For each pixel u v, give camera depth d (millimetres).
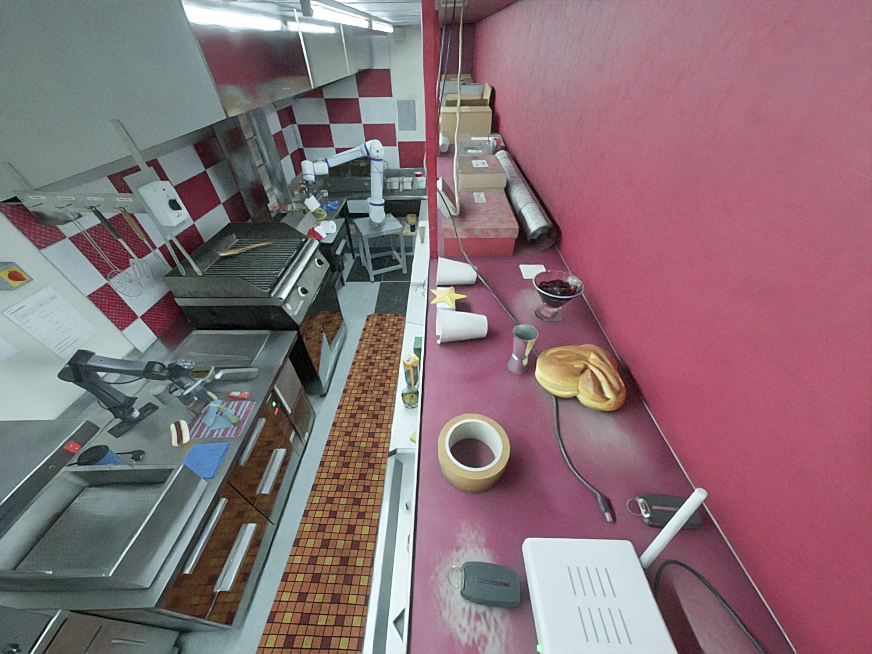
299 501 2069
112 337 1825
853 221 285
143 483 1314
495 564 376
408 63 3562
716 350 410
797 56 331
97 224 1757
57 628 1040
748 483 373
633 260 584
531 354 643
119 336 1862
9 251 1434
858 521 283
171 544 1202
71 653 1102
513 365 602
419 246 2962
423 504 436
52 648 1049
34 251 1513
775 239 343
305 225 3014
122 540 1159
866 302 276
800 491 324
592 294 743
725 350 398
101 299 1765
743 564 384
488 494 444
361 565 1805
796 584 331
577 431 514
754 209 365
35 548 1154
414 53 3508
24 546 1138
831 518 301
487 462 478
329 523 1966
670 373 490
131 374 1426
